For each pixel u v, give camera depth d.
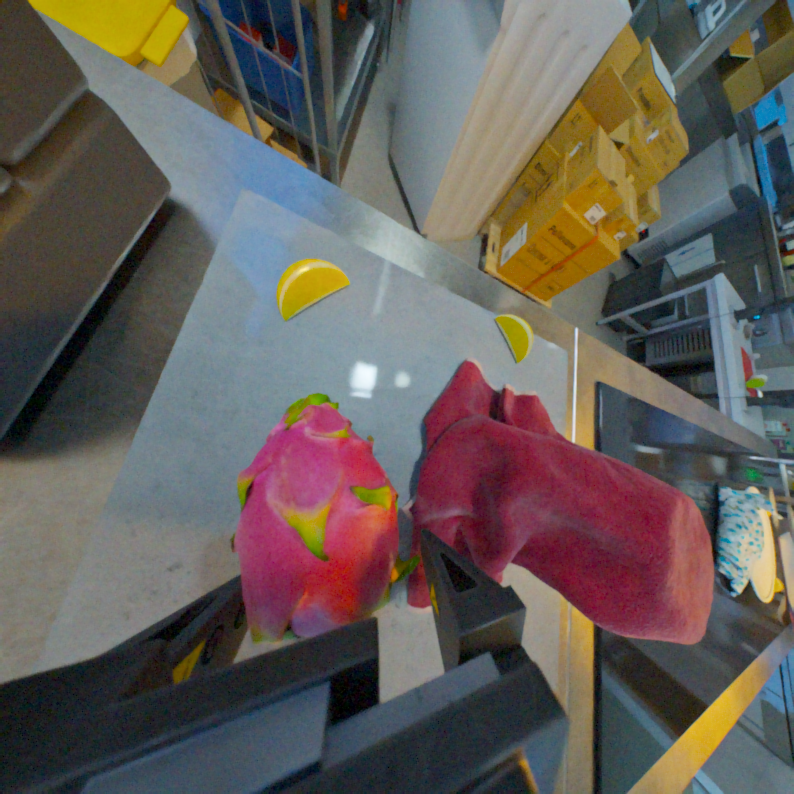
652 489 0.101
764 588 0.410
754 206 1.654
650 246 2.297
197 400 0.107
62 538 0.086
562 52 0.652
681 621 0.083
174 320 0.107
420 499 0.132
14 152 0.064
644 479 0.106
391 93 1.291
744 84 1.178
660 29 1.019
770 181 1.894
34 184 0.069
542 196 1.032
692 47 1.048
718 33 0.984
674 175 2.146
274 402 0.121
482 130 0.781
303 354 0.130
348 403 0.138
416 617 0.142
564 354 0.248
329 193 0.149
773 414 1.646
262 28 0.780
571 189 0.867
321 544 0.058
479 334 0.194
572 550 0.108
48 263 0.076
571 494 0.099
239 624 0.067
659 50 1.071
